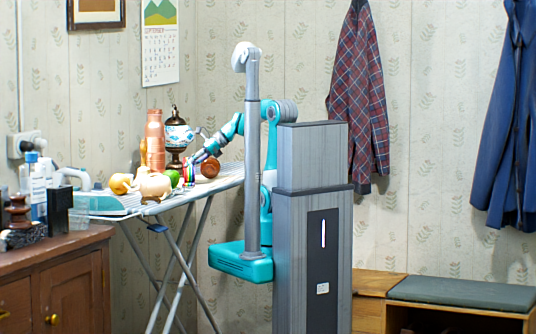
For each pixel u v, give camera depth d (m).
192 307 4.783
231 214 4.698
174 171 3.832
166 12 4.400
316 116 4.485
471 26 4.184
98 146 4.021
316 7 4.424
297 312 3.509
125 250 4.240
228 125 3.851
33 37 3.617
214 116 4.669
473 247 4.293
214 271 4.767
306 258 3.504
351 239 3.602
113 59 4.079
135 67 4.227
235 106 4.624
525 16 3.954
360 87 4.247
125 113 4.180
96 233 3.182
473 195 4.160
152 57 4.321
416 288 4.153
